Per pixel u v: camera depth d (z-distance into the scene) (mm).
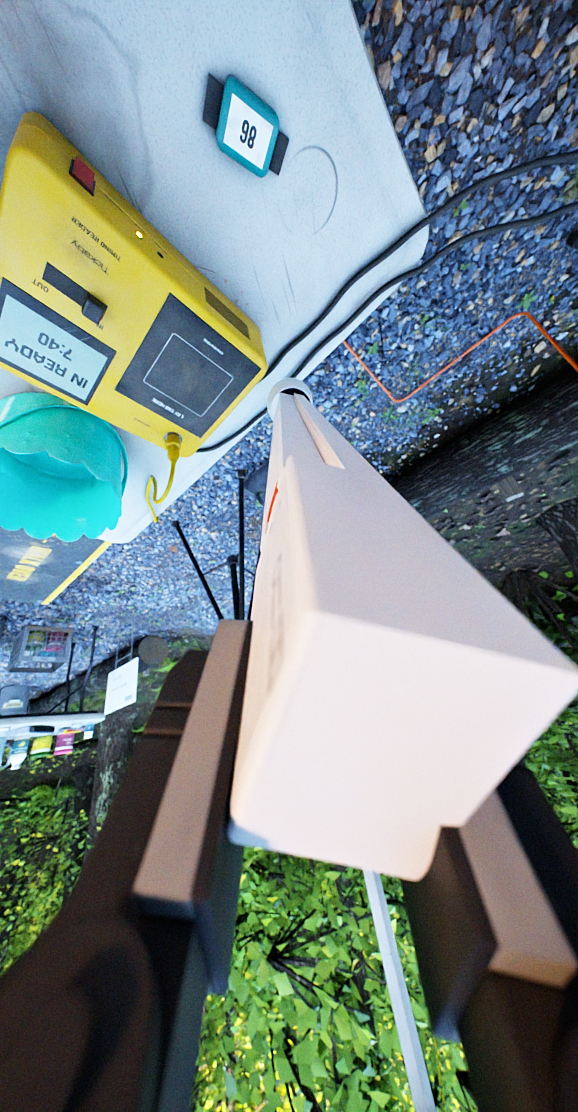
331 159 356
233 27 298
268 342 483
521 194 1030
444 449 1714
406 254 425
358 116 339
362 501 56
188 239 386
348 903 7400
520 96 897
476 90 873
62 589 2499
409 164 943
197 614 3250
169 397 446
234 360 418
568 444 1487
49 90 311
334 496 54
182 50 303
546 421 1445
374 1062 6550
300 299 446
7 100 313
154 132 330
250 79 316
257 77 315
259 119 323
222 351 407
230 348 405
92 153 335
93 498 622
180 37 299
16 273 333
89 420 518
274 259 409
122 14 290
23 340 376
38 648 2956
